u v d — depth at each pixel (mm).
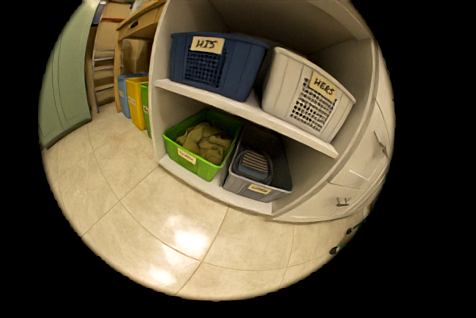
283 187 327
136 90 542
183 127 532
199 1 219
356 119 90
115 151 462
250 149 595
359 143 73
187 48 225
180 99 442
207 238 249
